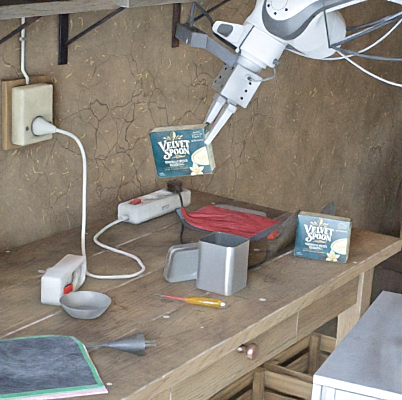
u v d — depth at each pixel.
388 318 2.117
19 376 1.610
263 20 1.853
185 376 1.735
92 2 1.893
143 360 1.726
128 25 2.388
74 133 2.312
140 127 2.512
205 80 2.700
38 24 2.143
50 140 2.251
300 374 3.135
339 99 3.376
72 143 2.314
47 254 2.170
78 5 1.863
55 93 2.232
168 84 2.568
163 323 1.874
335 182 3.485
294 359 3.519
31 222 2.256
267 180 3.092
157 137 2.013
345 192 3.569
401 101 3.800
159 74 2.528
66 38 2.212
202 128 1.982
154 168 2.598
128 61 2.417
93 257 2.171
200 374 1.877
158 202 2.439
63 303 1.884
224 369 1.948
